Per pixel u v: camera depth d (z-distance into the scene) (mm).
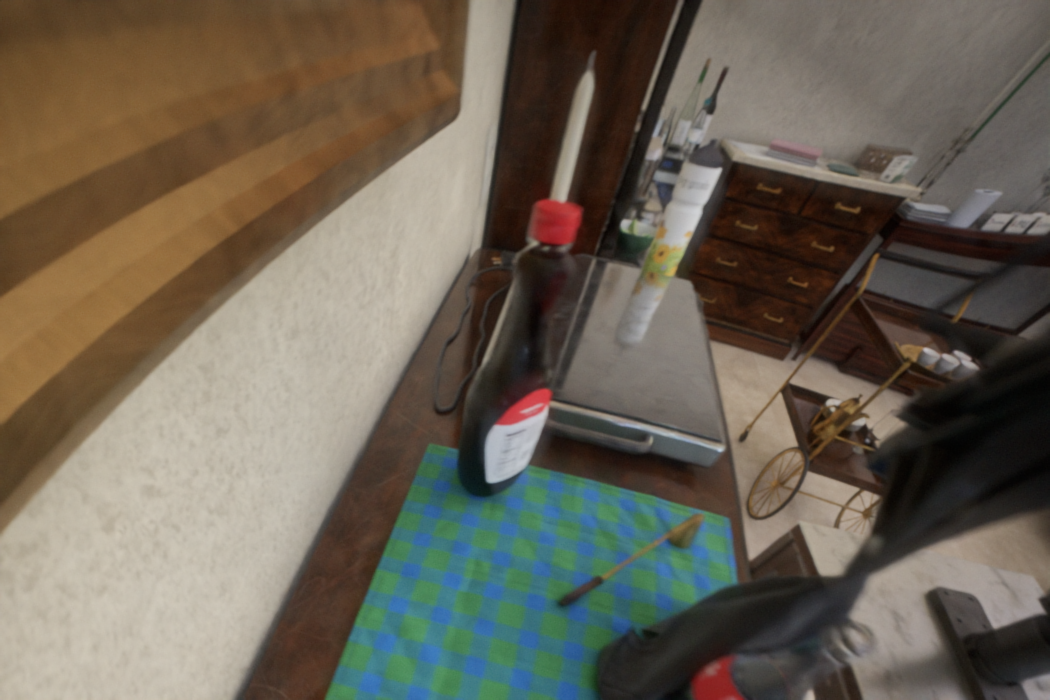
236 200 125
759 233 1834
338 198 174
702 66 1591
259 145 131
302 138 147
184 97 102
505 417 341
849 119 1585
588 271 603
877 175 1576
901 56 1446
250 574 328
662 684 293
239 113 117
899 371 1068
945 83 1468
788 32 1461
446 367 554
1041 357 117
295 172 144
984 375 134
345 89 162
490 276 687
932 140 1568
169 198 107
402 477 459
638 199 835
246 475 280
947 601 379
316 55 144
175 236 110
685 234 578
